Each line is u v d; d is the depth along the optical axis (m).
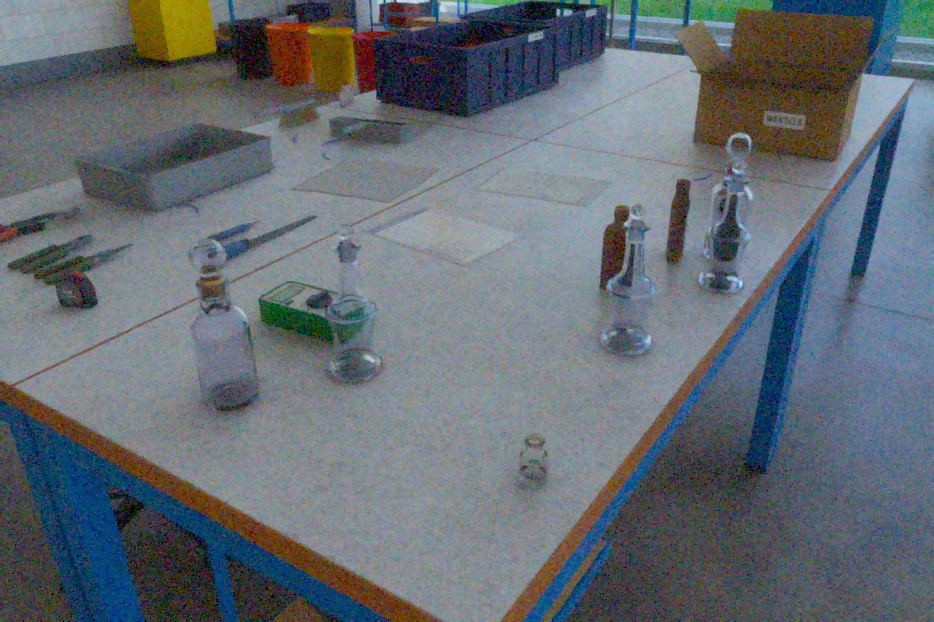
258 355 1.264
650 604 1.882
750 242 1.666
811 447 2.414
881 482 2.267
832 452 2.392
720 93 2.254
